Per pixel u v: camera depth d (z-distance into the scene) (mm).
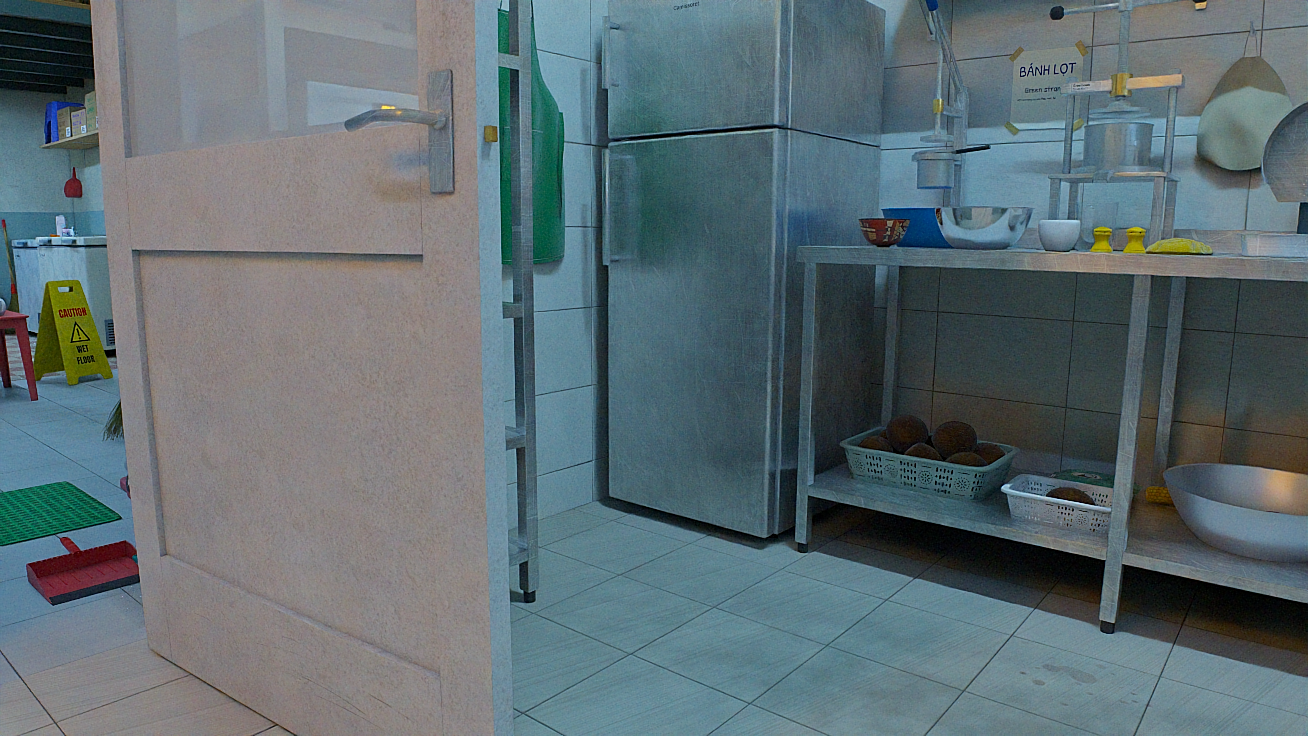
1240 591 2084
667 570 2242
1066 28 2299
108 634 1825
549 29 2445
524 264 1897
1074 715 1545
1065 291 2389
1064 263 1813
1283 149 1806
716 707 1585
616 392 2656
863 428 2773
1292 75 1981
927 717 1546
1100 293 2330
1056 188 2077
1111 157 2013
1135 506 2139
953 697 1614
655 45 2396
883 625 1922
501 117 2300
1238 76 2032
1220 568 1725
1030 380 2482
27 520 2527
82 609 1944
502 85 2300
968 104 2447
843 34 2399
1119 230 2256
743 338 2327
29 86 7388
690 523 2610
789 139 2235
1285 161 1806
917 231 2277
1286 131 1798
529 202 1888
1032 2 2346
